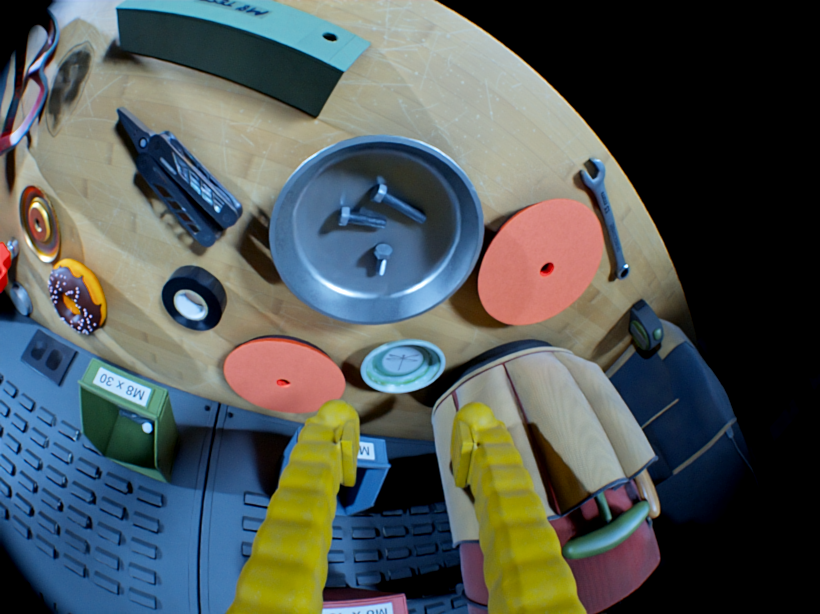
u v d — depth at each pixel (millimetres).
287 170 194
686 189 1132
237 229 219
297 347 290
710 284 1872
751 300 903
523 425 250
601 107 874
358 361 347
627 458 187
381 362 339
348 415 164
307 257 229
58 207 145
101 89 97
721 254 1097
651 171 1078
